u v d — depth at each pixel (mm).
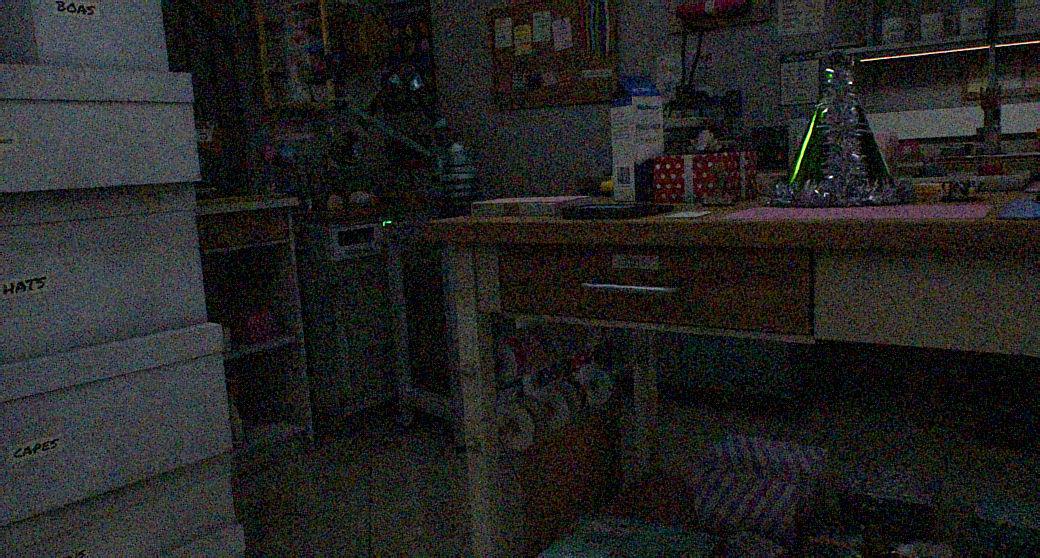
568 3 3777
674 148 3599
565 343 1441
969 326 871
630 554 1328
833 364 3312
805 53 3214
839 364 3334
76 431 1468
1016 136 2857
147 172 1536
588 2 3716
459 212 2799
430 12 4259
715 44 3418
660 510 1631
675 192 1371
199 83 3900
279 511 2340
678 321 1063
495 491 1320
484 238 1186
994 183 1231
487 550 1322
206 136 2842
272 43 2928
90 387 1482
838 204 1076
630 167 1440
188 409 1628
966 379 3071
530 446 1862
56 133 1410
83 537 1511
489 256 1231
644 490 1731
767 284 987
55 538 1471
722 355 2950
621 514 1622
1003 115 2841
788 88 3273
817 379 3115
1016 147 2845
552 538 1865
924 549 1293
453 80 4244
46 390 1423
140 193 1570
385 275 3030
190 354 1621
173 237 1632
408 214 3123
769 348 2844
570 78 3832
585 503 1841
